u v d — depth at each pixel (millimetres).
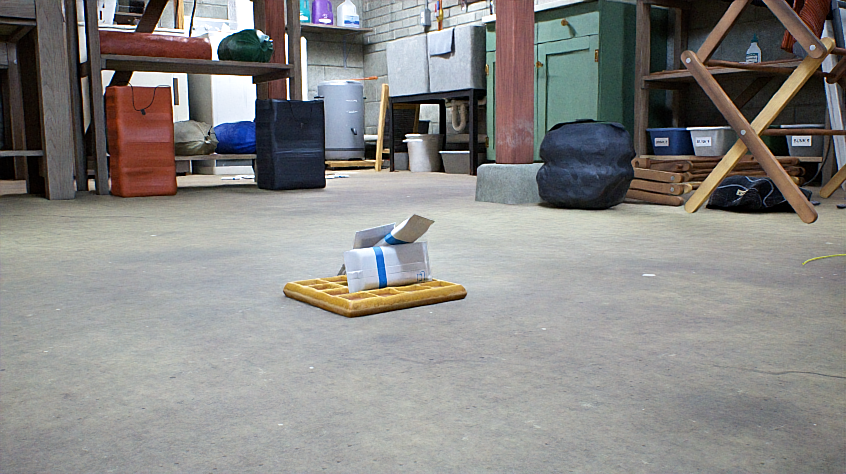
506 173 2355
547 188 2164
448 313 843
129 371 638
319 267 1170
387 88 5117
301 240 1504
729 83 3685
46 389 592
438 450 467
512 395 567
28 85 3097
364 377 615
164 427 510
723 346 695
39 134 3138
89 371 639
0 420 525
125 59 2998
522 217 1919
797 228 1616
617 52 3740
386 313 847
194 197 2809
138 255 1321
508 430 498
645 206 2204
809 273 1070
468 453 462
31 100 3109
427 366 643
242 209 2254
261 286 1017
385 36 6154
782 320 792
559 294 942
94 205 2476
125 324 807
